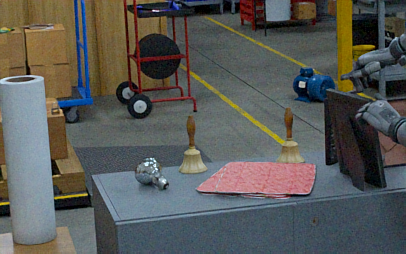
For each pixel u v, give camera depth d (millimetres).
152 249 2663
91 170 6947
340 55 5592
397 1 8879
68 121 8639
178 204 2752
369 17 10262
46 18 9448
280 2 12710
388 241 2800
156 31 9688
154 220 2648
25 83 2921
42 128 2976
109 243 2789
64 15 9477
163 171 3066
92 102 8595
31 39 8517
